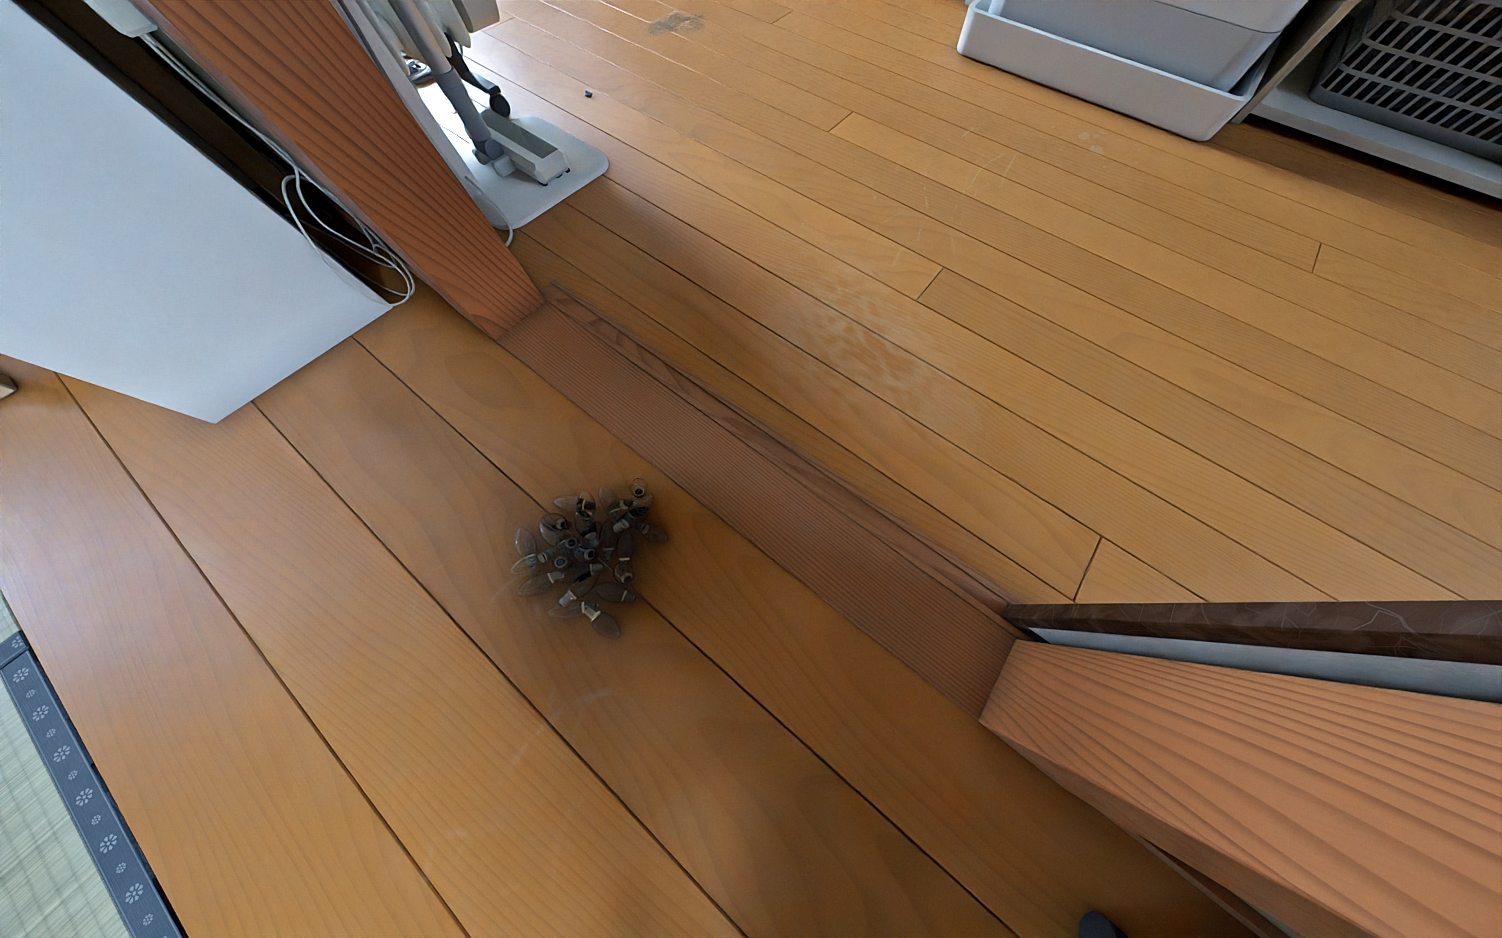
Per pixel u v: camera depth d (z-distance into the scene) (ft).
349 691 1.302
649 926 1.095
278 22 0.949
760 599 1.439
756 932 1.094
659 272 2.069
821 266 2.107
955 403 1.784
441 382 1.779
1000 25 2.756
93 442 1.634
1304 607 0.640
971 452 1.689
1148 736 0.801
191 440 1.645
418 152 1.278
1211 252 2.205
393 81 1.717
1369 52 2.531
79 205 1.170
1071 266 2.142
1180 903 1.134
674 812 1.194
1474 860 0.428
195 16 0.866
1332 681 0.618
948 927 1.105
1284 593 1.481
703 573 1.471
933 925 1.106
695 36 3.056
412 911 1.098
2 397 1.701
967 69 2.935
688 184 2.355
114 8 1.015
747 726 1.284
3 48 0.980
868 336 1.927
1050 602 1.453
